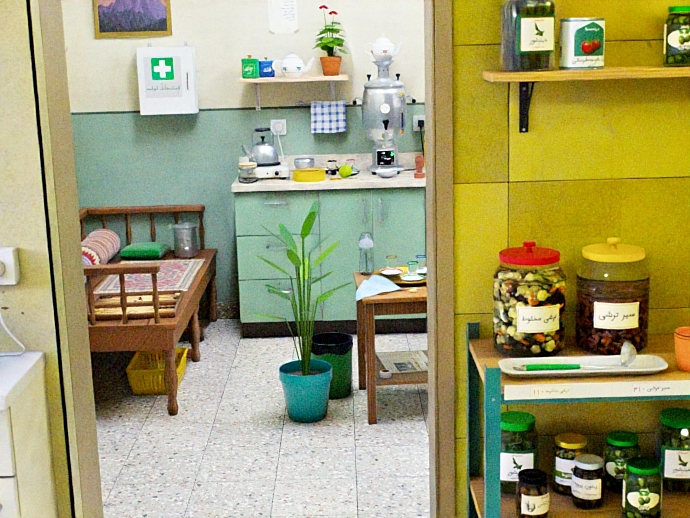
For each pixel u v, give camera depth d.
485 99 2.532
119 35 5.781
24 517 2.390
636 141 2.554
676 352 2.361
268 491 3.823
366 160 5.932
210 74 5.848
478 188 2.578
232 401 4.765
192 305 5.092
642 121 2.544
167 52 5.686
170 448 4.246
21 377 2.386
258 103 5.877
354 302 5.641
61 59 2.664
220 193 5.990
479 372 2.439
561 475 2.590
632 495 2.429
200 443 4.289
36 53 2.449
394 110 5.599
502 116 2.541
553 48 2.378
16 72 2.436
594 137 2.552
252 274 5.607
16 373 2.410
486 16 2.490
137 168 5.959
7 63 2.432
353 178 5.606
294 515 3.628
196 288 5.153
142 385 4.858
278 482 3.896
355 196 5.519
